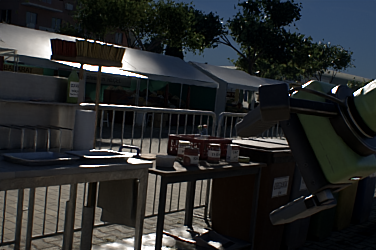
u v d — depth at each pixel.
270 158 3.741
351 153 0.451
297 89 0.407
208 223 5.081
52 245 3.911
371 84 0.453
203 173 3.101
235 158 3.519
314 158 0.472
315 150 0.471
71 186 3.012
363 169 0.457
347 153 0.451
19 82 2.669
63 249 3.152
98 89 3.007
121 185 2.886
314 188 0.470
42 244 3.913
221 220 4.027
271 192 3.842
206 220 5.188
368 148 0.451
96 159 2.474
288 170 4.019
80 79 3.099
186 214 4.153
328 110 0.442
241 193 3.906
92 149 2.867
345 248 4.620
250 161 3.696
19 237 3.465
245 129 0.540
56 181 2.224
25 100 2.666
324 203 0.479
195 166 3.139
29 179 2.113
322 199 0.477
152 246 3.376
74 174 2.300
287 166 3.992
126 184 2.868
